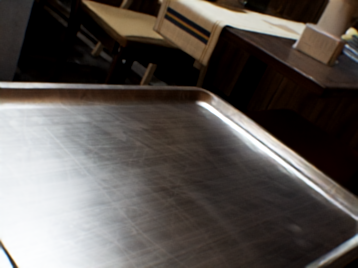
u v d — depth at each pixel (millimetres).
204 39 1297
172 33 1373
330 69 1310
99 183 407
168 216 404
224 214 443
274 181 552
